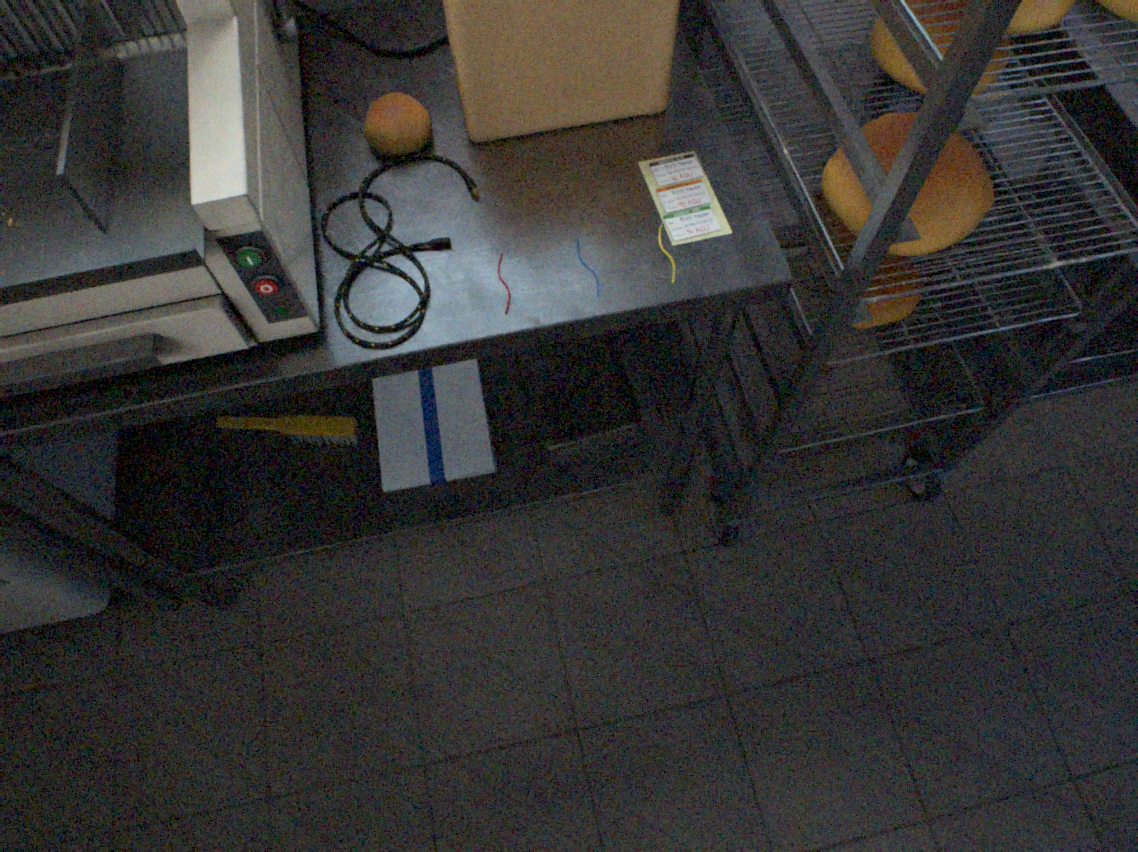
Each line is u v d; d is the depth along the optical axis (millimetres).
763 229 909
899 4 711
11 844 1385
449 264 895
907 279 994
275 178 761
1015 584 1569
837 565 1597
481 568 1612
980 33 545
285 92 896
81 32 690
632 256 894
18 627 1453
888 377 1800
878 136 897
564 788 1417
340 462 1509
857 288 826
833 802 1394
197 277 720
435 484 1477
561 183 948
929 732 1444
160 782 1433
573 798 1409
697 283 875
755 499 1413
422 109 959
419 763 1442
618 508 1666
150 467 1734
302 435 1505
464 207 934
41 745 1465
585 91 943
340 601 1586
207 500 1479
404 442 1499
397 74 1047
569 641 1539
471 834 1385
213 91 689
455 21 823
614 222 918
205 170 655
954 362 1369
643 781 1419
